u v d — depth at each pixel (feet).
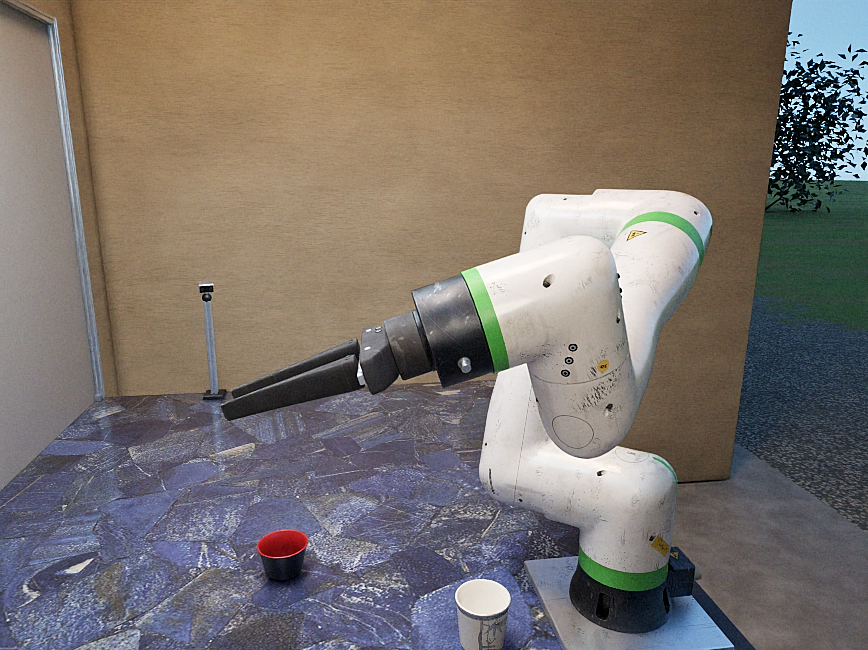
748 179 8.780
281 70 7.590
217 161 7.734
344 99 7.771
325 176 7.960
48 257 5.320
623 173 8.503
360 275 8.328
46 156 5.341
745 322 9.316
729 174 8.723
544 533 3.989
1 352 4.538
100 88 7.359
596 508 3.010
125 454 5.054
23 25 5.013
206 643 3.044
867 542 8.324
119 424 5.647
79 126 7.243
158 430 5.523
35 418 5.008
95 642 3.045
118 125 7.481
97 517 4.138
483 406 6.138
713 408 9.595
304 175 7.920
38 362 5.087
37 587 3.442
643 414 9.446
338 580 3.518
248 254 8.056
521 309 1.833
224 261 8.035
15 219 4.794
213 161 7.728
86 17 7.165
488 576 3.562
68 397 5.622
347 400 6.274
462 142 8.100
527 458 3.222
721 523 8.752
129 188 7.665
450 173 8.174
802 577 7.594
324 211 8.062
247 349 8.351
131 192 7.680
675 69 8.265
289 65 7.589
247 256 8.060
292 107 7.708
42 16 5.204
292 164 7.868
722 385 9.520
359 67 7.707
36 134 5.174
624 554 2.994
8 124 4.735
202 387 8.388
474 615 2.850
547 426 2.159
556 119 8.201
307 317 8.362
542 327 1.849
